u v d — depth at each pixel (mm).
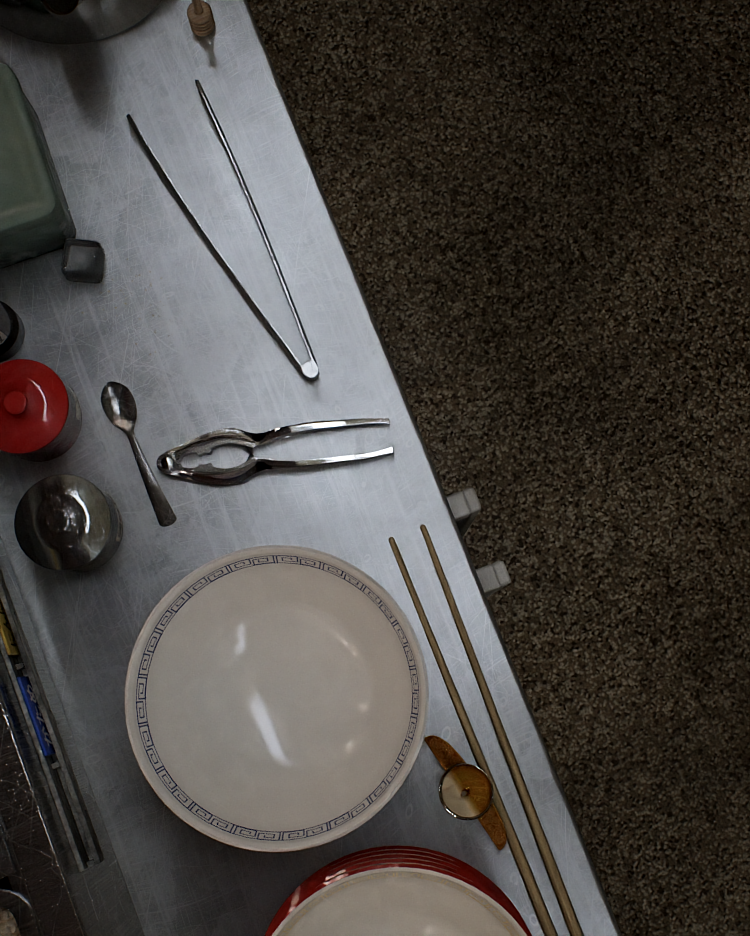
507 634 1913
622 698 1903
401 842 1097
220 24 1180
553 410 1952
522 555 1927
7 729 945
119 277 1153
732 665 1909
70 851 968
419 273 1976
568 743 1895
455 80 2011
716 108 2007
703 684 1906
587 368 1960
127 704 954
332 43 2018
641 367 1960
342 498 1131
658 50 2018
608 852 1878
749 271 1977
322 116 2004
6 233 1075
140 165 1165
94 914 966
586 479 1940
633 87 2011
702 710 1901
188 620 997
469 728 1102
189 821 944
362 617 1003
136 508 1129
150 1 1163
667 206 1989
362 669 1020
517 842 1091
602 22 2023
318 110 2005
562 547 1928
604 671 1908
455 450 1945
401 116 2004
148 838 1097
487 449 1945
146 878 1093
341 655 1026
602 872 1874
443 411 1951
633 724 1899
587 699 1903
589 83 2011
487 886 962
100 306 1150
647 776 1890
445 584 1117
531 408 1952
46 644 1116
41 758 980
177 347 1146
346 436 1137
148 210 1160
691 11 2025
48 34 1157
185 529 1127
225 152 1166
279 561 985
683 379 1958
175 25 1180
